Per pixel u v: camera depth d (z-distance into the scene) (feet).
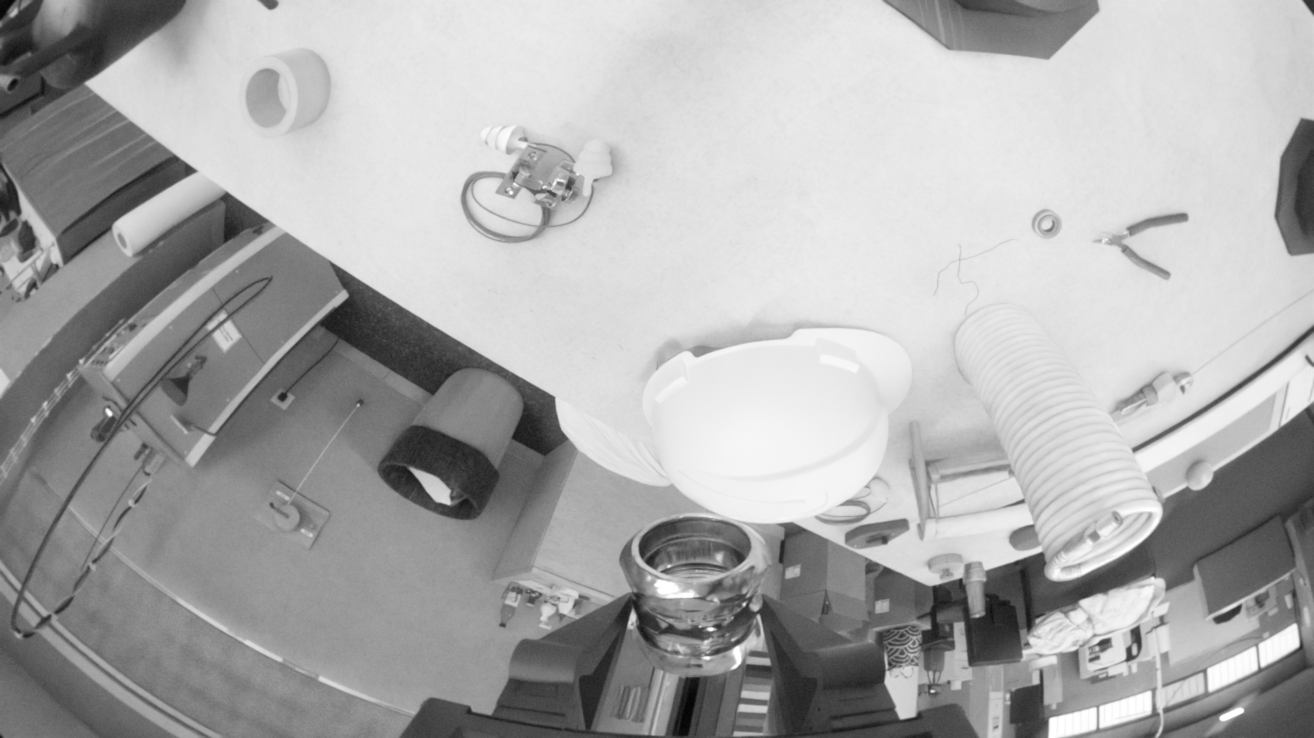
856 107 0.954
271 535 4.318
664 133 1.115
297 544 4.493
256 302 3.942
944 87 0.842
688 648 0.515
